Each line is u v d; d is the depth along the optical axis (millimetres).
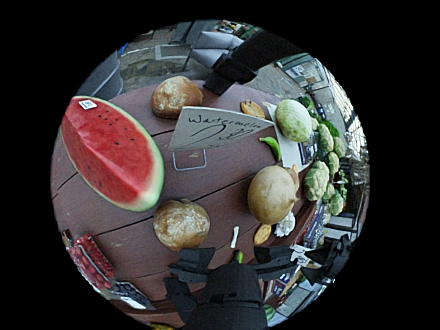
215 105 233
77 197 106
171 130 198
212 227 236
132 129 124
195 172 219
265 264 95
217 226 241
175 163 203
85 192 119
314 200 404
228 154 248
